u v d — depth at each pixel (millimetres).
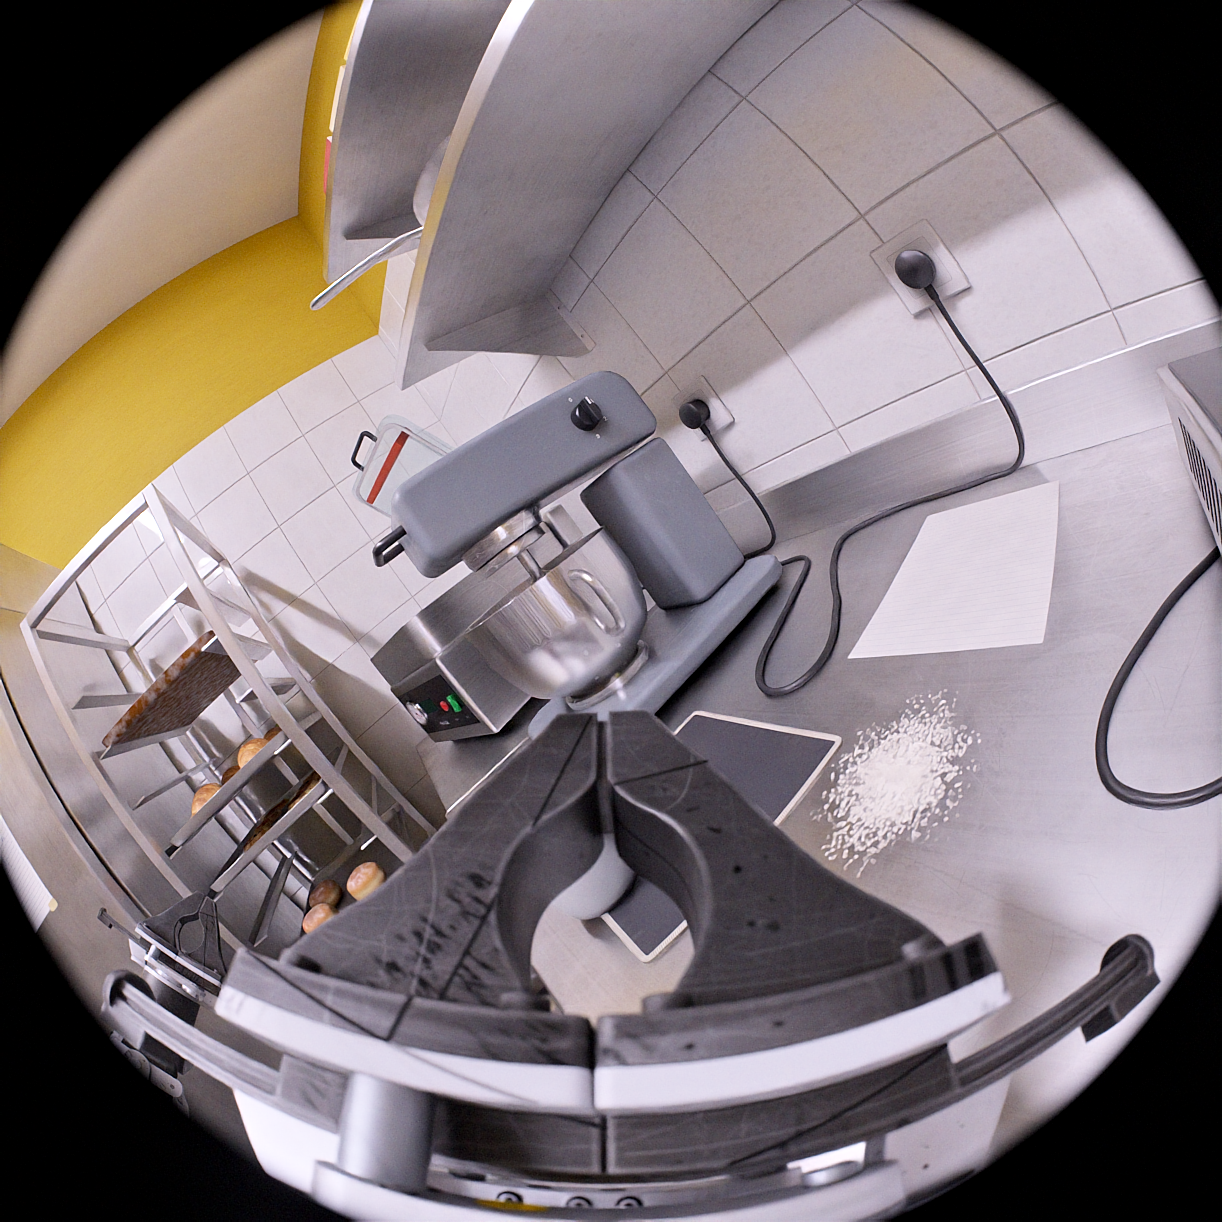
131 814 455
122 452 868
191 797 860
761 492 719
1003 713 213
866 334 455
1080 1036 55
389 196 563
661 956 230
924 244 327
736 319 561
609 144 402
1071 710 174
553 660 494
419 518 458
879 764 256
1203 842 64
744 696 434
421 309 543
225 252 1018
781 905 53
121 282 701
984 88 148
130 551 879
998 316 326
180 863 623
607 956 251
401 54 271
